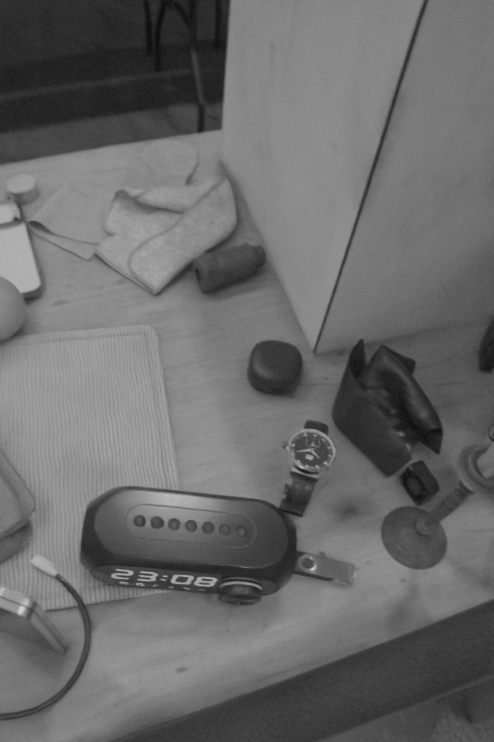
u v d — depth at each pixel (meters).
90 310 0.602
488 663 0.279
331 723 0.294
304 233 0.542
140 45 2.213
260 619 0.461
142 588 0.463
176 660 0.442
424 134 0.385
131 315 0.602
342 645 0.455
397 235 0.469
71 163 0.715
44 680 0.429
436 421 0.491
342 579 0.470
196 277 0.619
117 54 2.169
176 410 0.550
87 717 0.419
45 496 0.495
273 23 0.486
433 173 0.419
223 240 0.664
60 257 0.635
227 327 0.603
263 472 0.524
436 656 0.285
